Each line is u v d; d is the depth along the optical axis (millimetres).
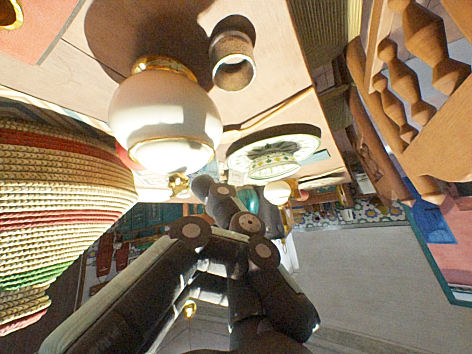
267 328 87
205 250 97
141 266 81
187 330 4408
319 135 445
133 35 182
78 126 295
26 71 211
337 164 740
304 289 3479
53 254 292
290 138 391
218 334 4028
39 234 270
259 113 318
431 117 331
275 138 375
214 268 98
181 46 194
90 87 231
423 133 342
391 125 501
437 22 265
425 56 271
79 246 321
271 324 88
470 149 260
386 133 508
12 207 242
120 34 180
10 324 282
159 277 79
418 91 345
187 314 3396
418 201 6373
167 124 166
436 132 307
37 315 297
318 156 578
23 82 223
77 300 3381
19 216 249
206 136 190
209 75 229
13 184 232
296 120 360
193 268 93
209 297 115
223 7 169
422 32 269
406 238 2847
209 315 4579
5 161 239
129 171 366
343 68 807
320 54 595
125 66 208
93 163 291
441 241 6078
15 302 289
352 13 510
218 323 4388
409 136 417
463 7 192
